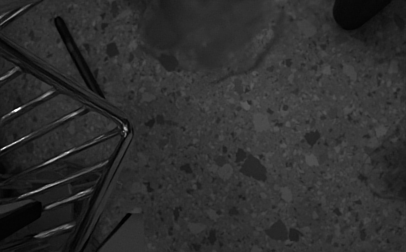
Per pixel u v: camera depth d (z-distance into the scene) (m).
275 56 0.284
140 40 0.315
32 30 0.349
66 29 0.332
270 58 0.285
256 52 0.288
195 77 0.302
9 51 0.080
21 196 0.123
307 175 0.280
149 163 0.316
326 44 0.273
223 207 0.299
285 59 0.282
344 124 0.271
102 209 0.091
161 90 0.311
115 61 0.322
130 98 0.319
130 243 0.075
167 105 0.310
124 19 0.319
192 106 0.304
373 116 0.265
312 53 0.276
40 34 0.346
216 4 0.295
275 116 0.285
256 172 0.291
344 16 0.238
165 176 0.312
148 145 0.316
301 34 0.278
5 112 0.361
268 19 0.285
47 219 0.289
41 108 0.347
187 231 0.308
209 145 0.301
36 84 0.348
